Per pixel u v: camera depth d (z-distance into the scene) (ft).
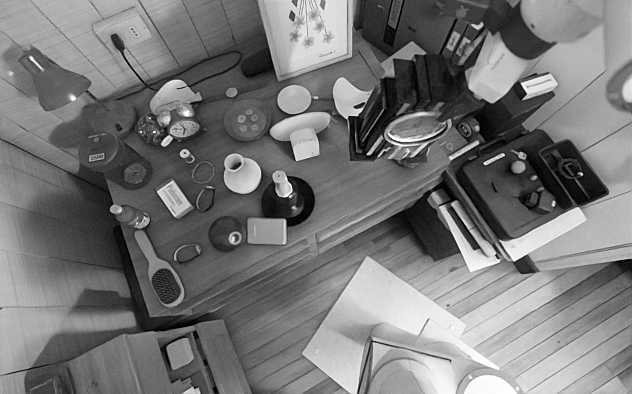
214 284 2.659
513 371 4.520
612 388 4.422
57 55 2.850
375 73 3.274
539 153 3.081
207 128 3.134
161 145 2.995
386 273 4.960
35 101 3.120
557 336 4.649
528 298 4.826
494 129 3.348
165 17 3.012
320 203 2.855
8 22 2.473
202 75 3.340
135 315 4.054
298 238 2.758
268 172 2.965
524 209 3.101
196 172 2.984
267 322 4.815
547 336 4.654
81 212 4.004
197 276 2.677
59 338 2.810
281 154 3.021
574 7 0.897
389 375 1.589
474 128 3.382
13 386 2.256
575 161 3.058
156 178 2.976
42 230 3.229
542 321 4.719
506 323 4.723
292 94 3.212
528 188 3.169
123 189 2.949
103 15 2.746
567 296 4.821
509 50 1.122
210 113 3.188
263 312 4.867
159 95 3.179
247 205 2.867
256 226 2.678
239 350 4.701
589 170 3.032
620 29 0.667
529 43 1.066
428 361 1.773
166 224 2.830
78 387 2.257
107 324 3.481
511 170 3.172
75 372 2.289
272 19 2.733
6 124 3.183
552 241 4.104
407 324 4.717
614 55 0.672
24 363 2.408
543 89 3.015
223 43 3.567
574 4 0.891
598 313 4.734
